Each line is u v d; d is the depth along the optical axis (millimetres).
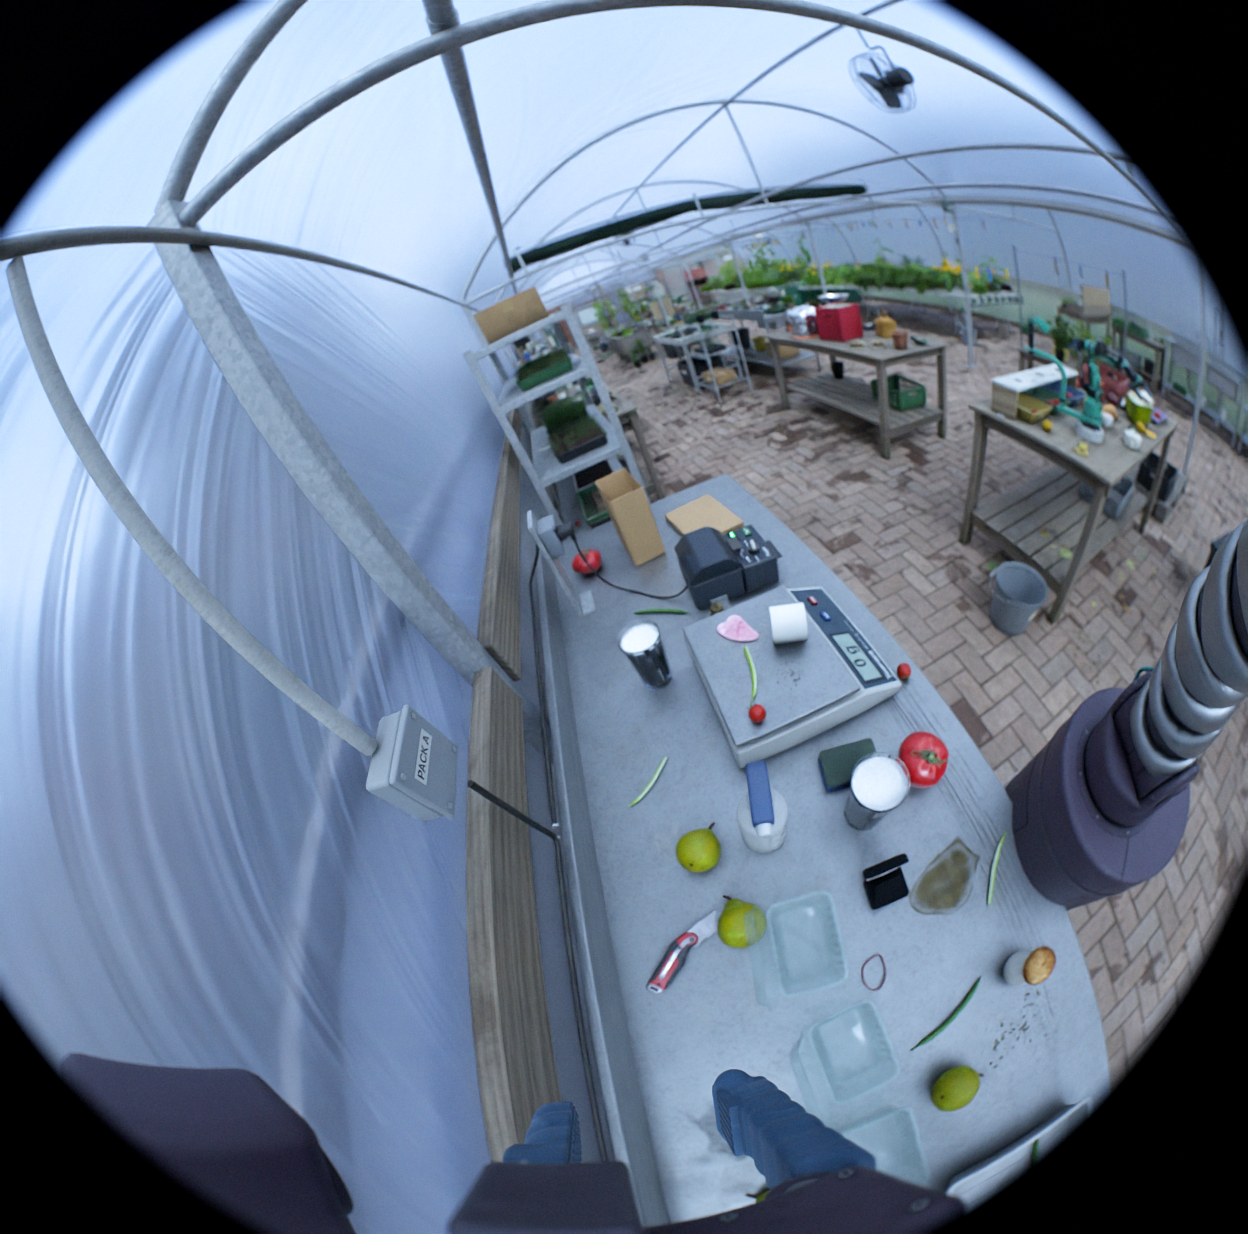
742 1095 89
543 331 4642
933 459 2217
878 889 388
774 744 592
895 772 418
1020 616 1132
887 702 595
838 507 2292
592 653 980
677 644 894
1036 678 1057
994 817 374
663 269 10893
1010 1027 143
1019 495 1399
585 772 758
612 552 1250
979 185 785
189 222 171
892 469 2327
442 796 375
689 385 5224
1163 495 744
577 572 1190
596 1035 341
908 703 574
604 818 674
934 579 1635
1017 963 194
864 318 5585
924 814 444
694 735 724
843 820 504
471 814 485
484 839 452
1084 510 1098
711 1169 178
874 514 2118
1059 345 1592
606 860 616
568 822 592
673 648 891
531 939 415
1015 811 350
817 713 573
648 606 1017
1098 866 154
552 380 1440
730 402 4204
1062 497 1226
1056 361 718
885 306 6051
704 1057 331
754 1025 344
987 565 1509
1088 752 234
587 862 577
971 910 308
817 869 472
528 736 839
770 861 513
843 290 6670
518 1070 247
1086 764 231
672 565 1093
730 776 640
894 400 2492
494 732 596
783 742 595
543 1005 352
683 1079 312
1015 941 233
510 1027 285
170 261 186
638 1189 148
